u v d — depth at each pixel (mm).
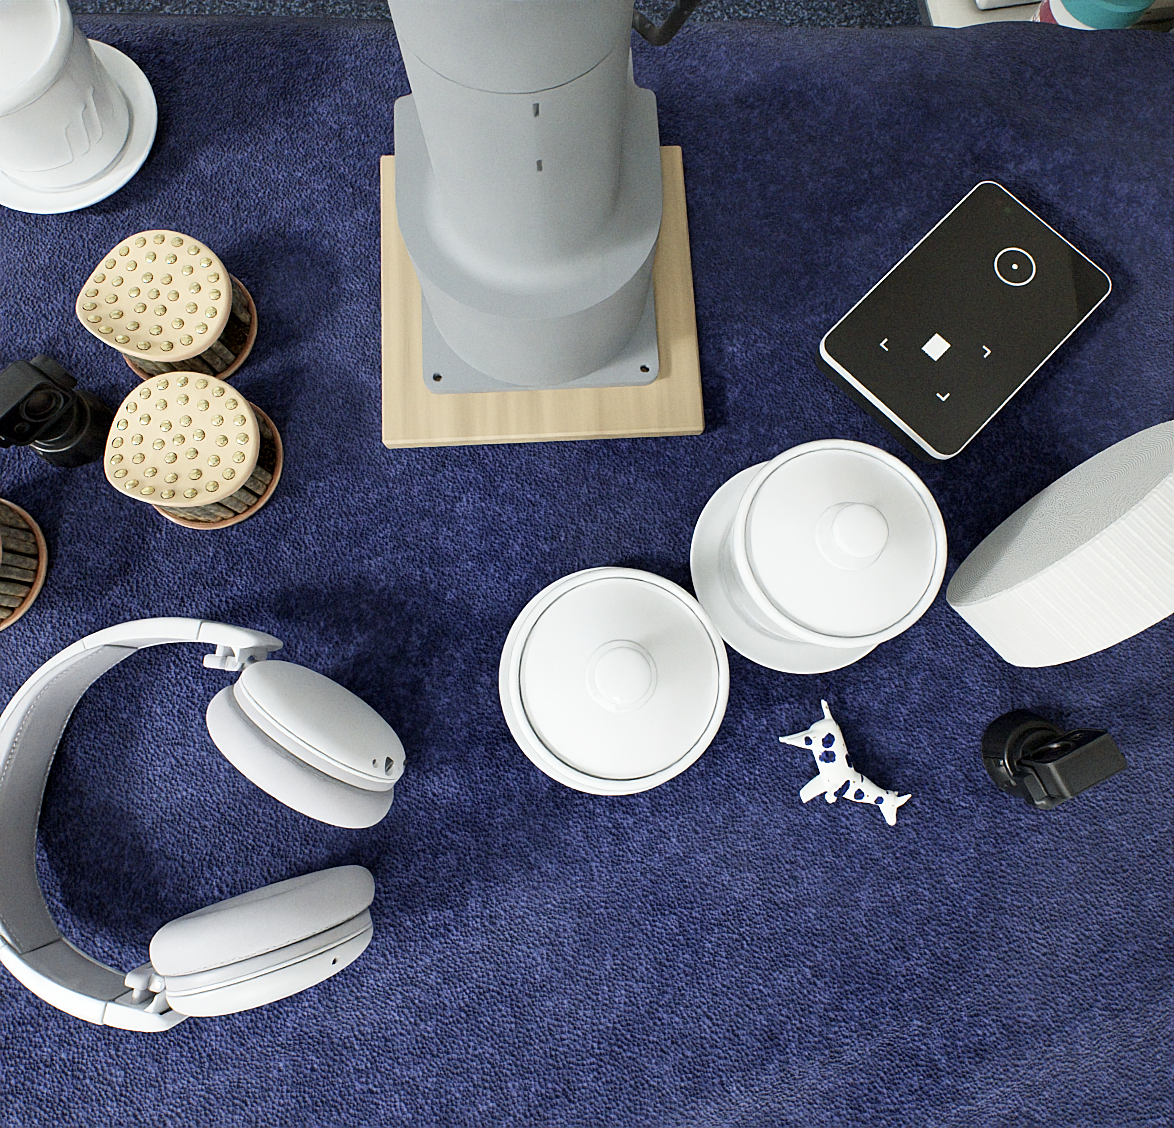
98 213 410
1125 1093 347
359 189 416
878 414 387
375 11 1183
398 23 216
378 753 305
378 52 431
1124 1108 345
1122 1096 346
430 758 364
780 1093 342
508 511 387
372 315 404
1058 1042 345
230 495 360
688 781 363
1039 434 397
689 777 364
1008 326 387
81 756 362
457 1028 344
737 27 438
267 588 378
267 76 426
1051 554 291
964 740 372
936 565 312
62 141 374
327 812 291
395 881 351
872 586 302
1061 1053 344
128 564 379
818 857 361
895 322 386
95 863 354
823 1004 347
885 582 303
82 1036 341
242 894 337
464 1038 344
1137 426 398
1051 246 395
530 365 357
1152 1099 346
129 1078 338
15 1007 343
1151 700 377
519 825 357
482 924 348
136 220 411
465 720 368
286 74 427
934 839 364
